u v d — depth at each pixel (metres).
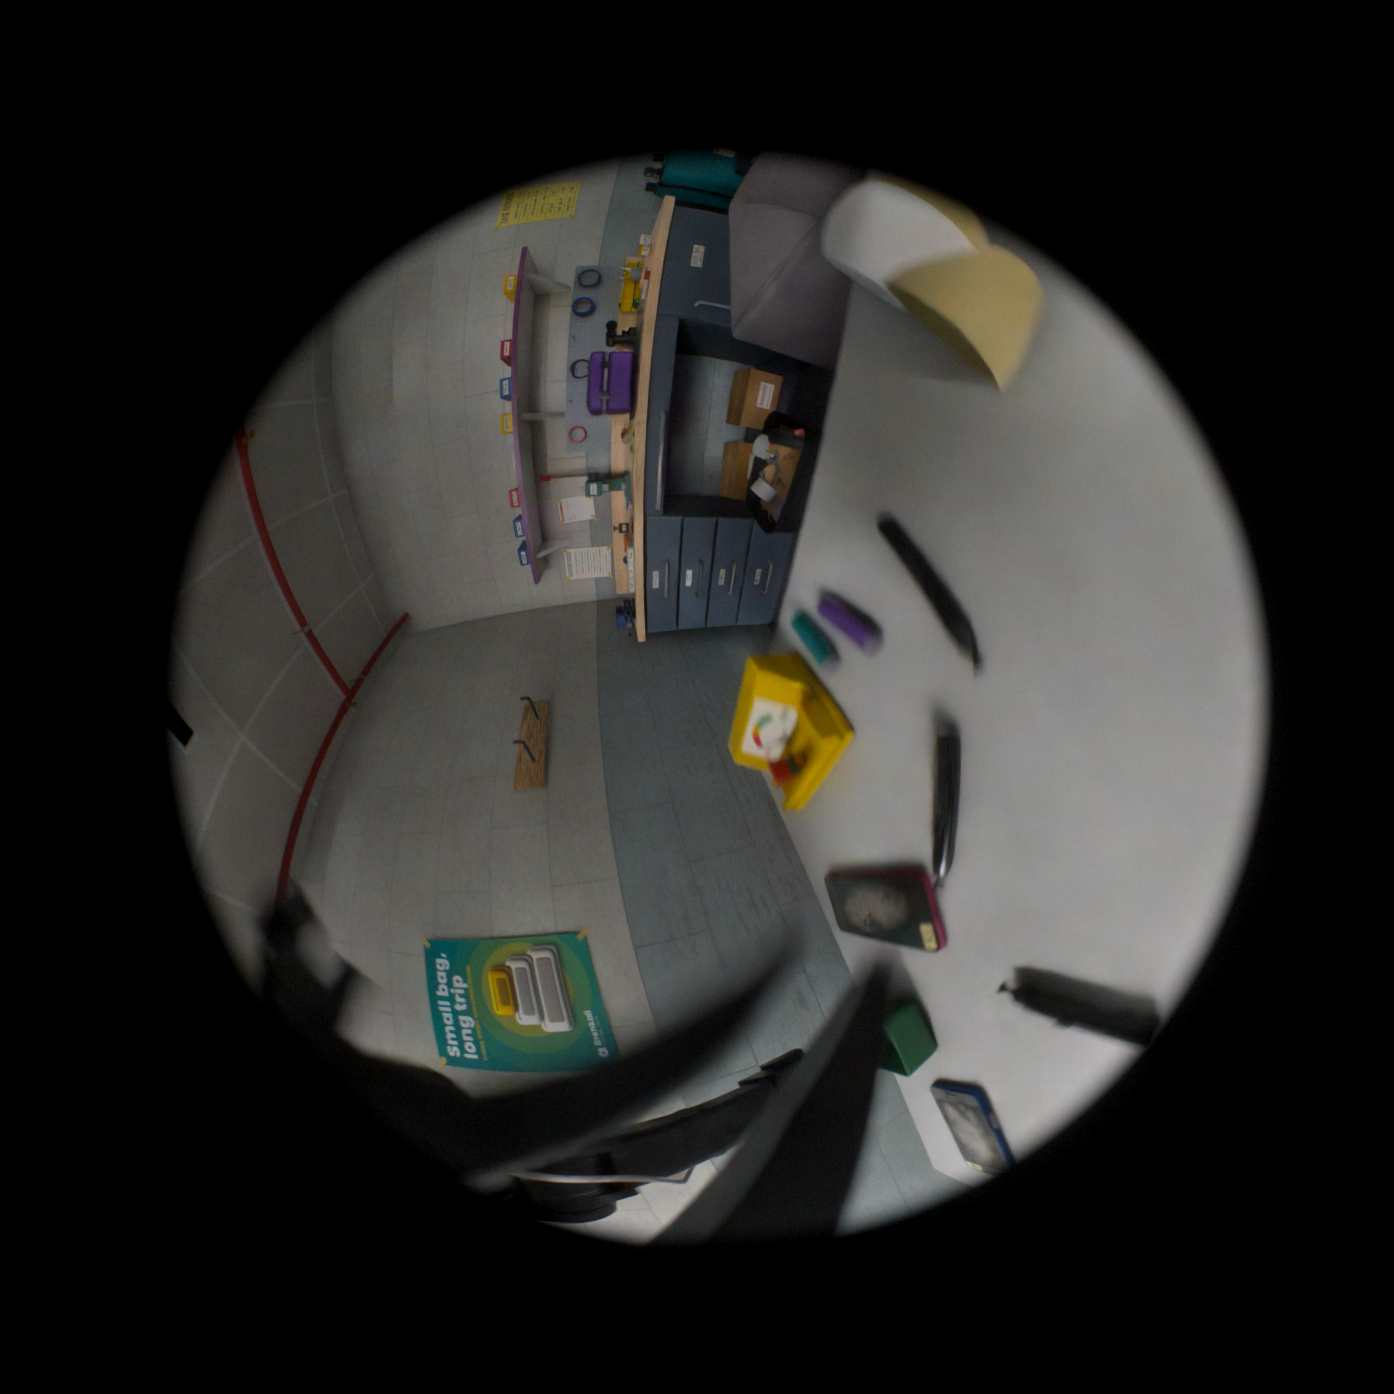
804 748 0.299
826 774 0.282
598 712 1.278
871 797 0.229
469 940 0.565
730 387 1.189
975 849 0.134
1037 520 0.080
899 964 0.185
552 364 0.835
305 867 0.417
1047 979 0.064
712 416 1.303
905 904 0.179
